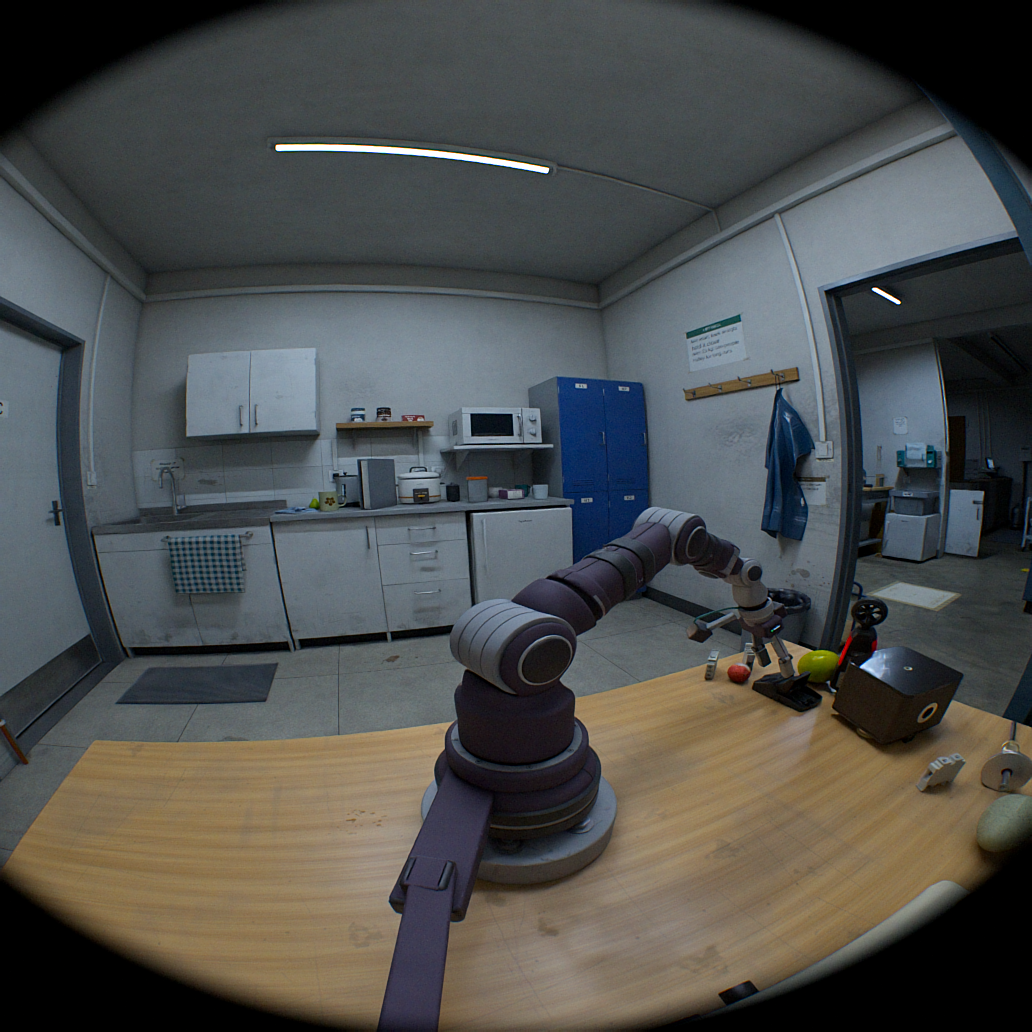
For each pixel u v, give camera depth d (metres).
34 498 1.363
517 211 1.899
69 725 1.073
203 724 1.283
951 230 0.760
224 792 0.328
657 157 1.329
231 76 0.657
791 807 0.278
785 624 1.516
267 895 0.196
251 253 2.078
